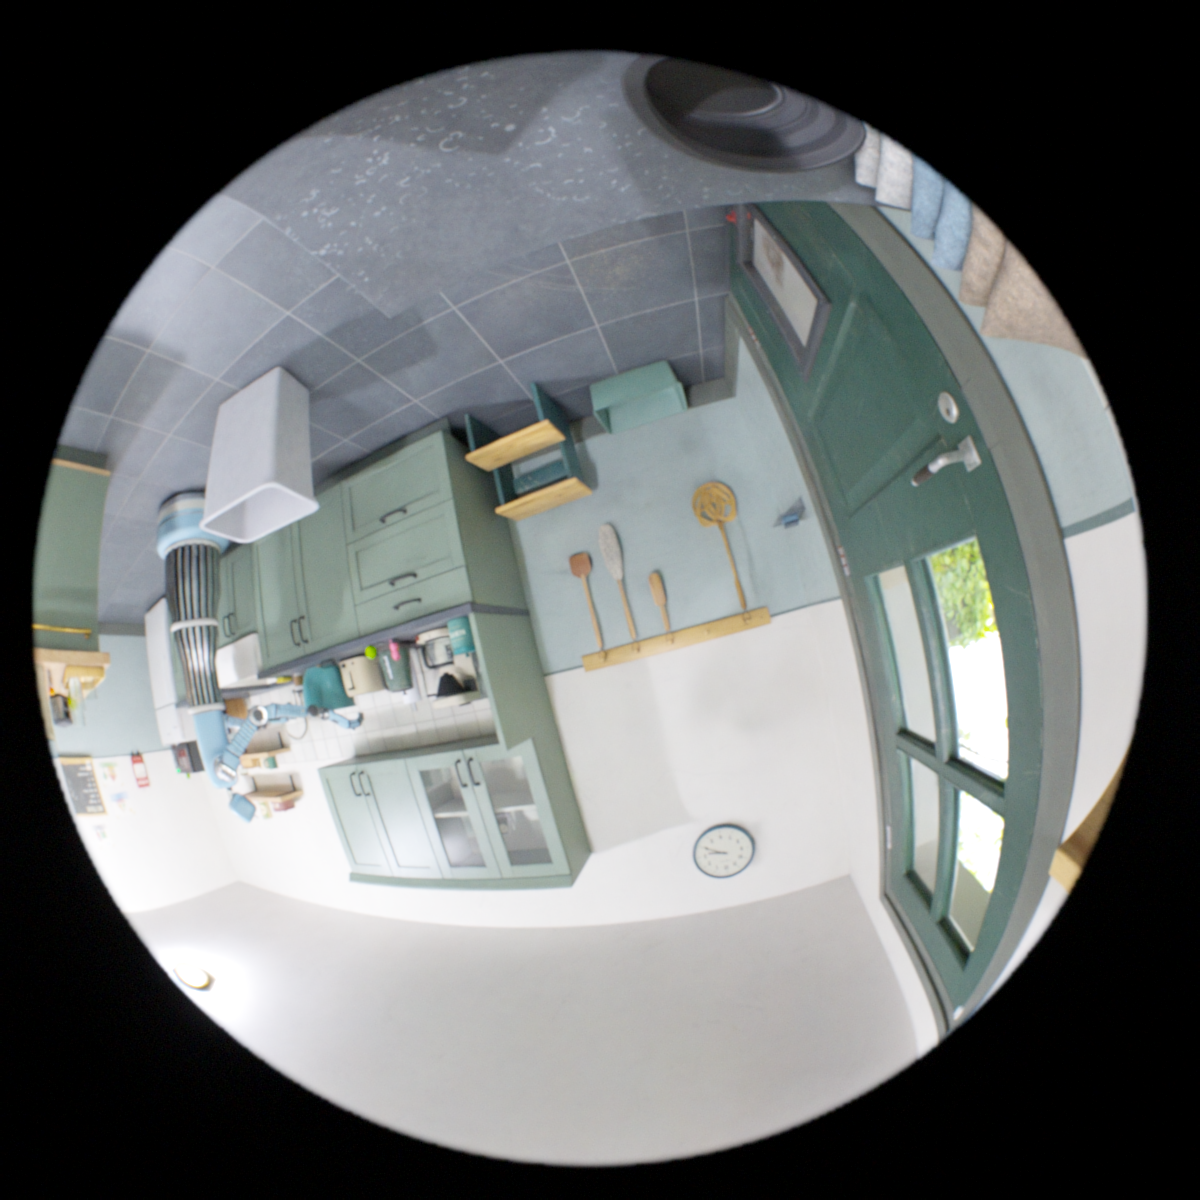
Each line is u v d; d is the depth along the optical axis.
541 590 2.353
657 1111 0.680
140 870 1.767
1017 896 0.367
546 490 2.035
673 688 2.178
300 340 1.133
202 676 1.598
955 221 0.099
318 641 2.001
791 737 2.031
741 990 1.312
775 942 1.575
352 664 2.091
